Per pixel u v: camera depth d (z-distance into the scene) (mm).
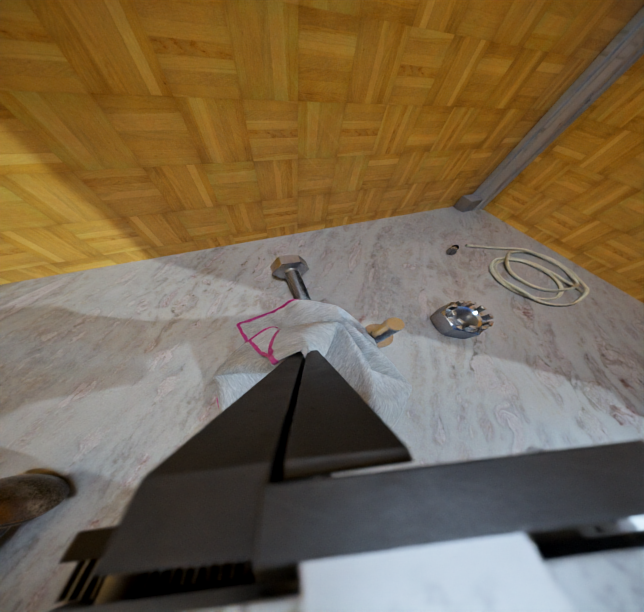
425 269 283
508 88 219
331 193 257
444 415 176
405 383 174
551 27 182
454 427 171
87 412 152
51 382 160
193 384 170
